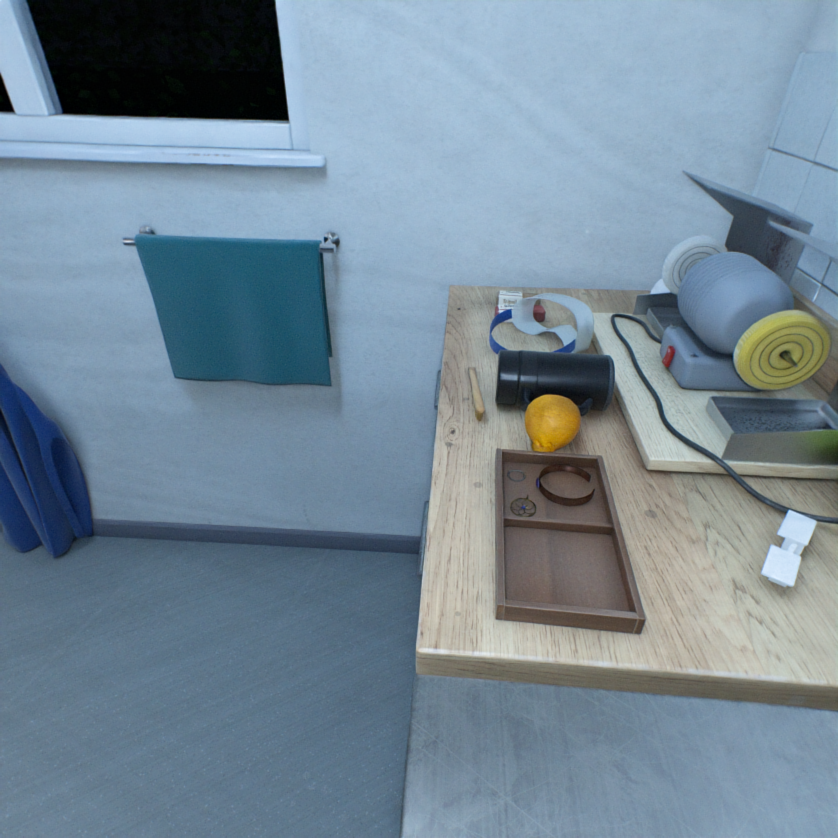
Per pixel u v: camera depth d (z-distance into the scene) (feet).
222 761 4.176
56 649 4.944
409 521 5.649
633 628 1.651
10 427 5.029
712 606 1.750
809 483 2.245
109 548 5.918
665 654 1.611
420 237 4.068
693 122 3.555
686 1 3.238
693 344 2.724
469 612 1.723
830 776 1.356
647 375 2.826
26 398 4.935
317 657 4.868
